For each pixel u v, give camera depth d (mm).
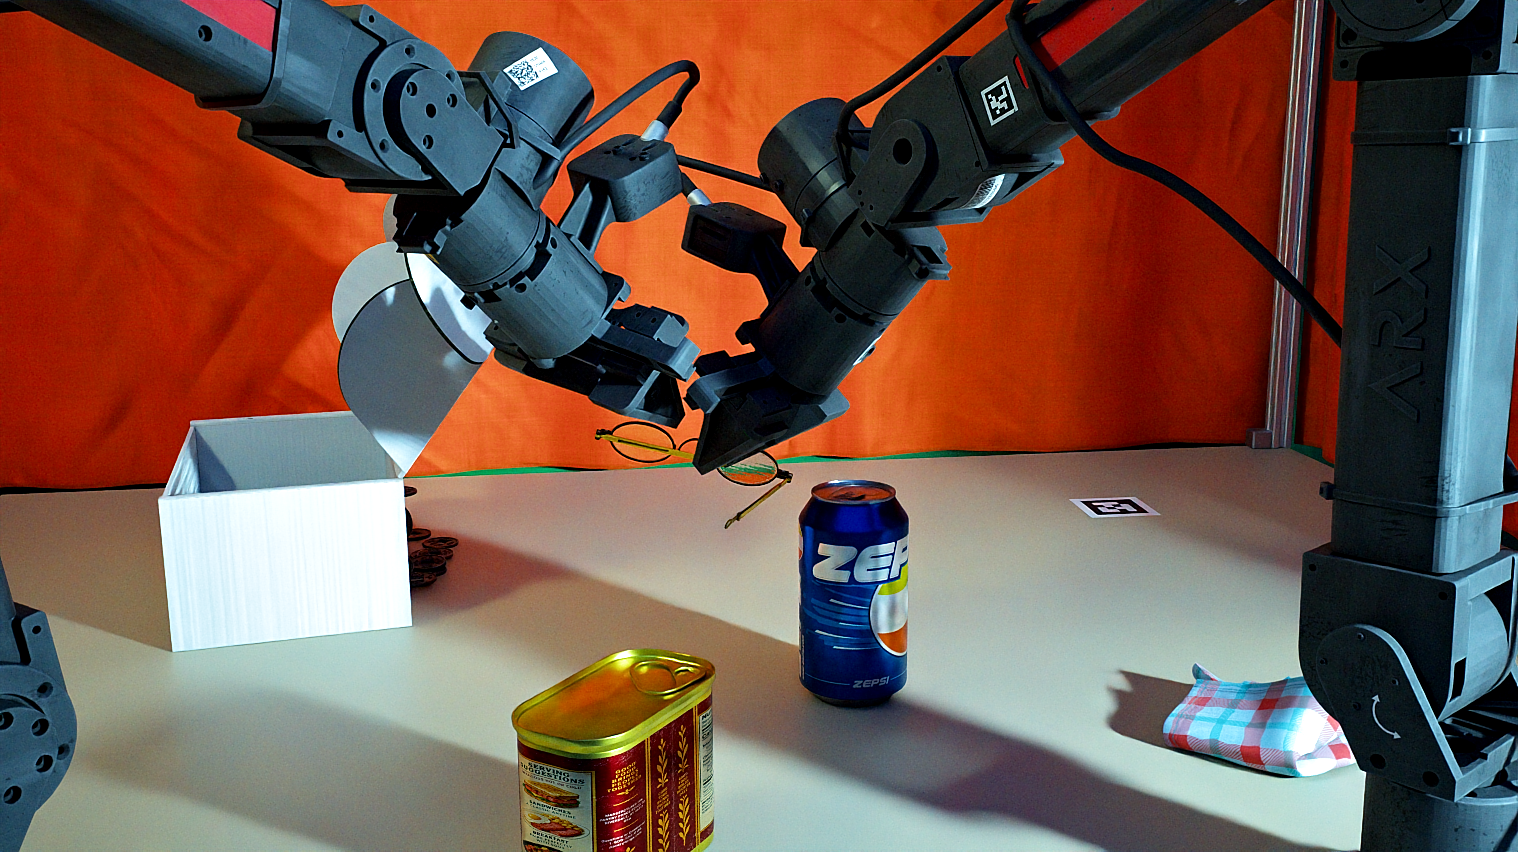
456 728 793
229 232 1292
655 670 660
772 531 1163
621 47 1299
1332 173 1387
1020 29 641
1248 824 681
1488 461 554
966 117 680
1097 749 760
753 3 1311
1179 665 875
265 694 843
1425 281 534
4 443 1319
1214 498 1253
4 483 1326
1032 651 899
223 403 1315
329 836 676
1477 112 514
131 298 1300
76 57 1248
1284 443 1436
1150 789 716
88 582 1051
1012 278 1402
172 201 1279
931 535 1148
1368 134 541
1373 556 564
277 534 915
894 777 730
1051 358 1413
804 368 792
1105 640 917
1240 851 656
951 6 1347
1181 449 1436
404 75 612
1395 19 513
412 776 736
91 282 1286
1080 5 630
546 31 1304
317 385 1332
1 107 1256
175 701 835
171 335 1306
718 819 688
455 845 666
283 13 566
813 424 847
